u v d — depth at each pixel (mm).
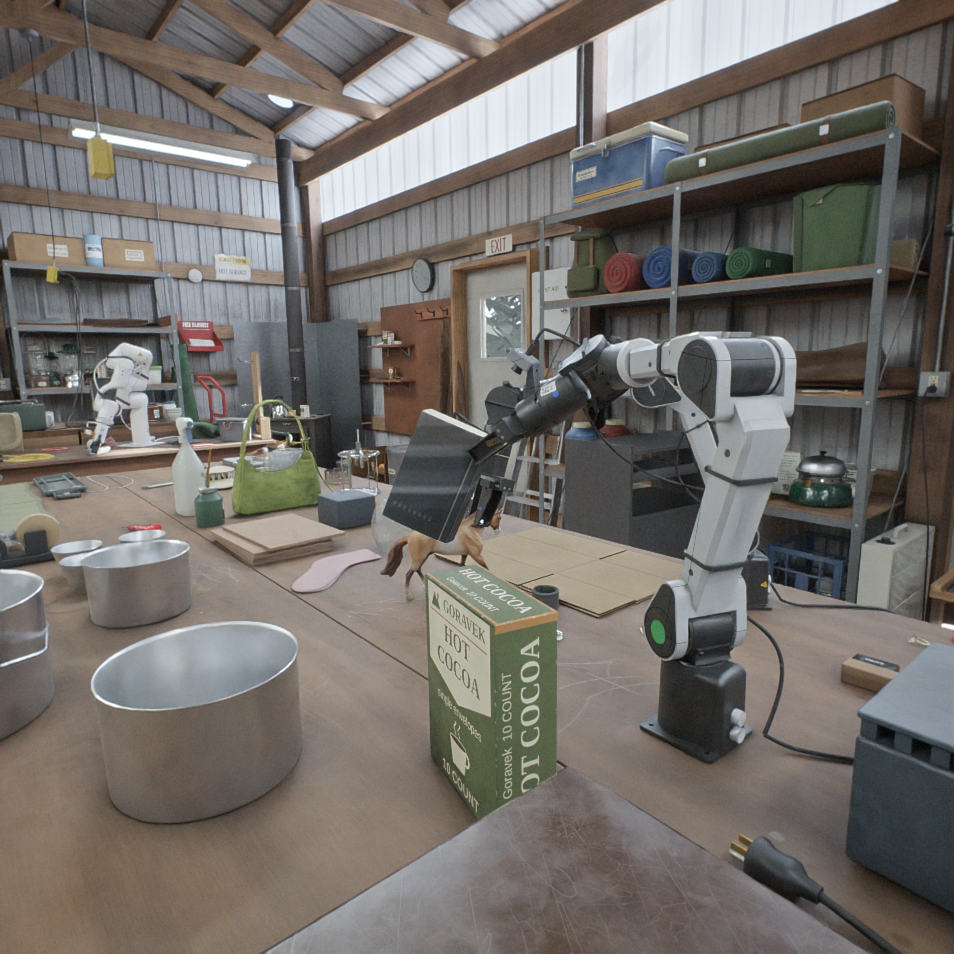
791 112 3197
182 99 6099
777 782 632
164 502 1979
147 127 5829
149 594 1034
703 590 655
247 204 6601
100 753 698
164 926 481
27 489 2220
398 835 570
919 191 2831
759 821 580
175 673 734
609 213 3595
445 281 5489
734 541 632
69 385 5316
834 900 494
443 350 5356
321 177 6540
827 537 3134
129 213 5898
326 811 602
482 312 5161
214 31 5281
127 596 1020
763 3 3235
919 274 2686
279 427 6207
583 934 317
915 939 460
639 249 3969
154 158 5974
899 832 491
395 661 901
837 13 3006
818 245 2670
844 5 2964
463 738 599
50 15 4113
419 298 5810
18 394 5528
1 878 529
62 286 5669
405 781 643
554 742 566
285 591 1186
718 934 316
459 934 318
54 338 5283
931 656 592
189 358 6420
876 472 3066
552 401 861
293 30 5037
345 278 6714
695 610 668
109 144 1907
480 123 4923
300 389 6485
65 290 5687
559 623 1022
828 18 3021
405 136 5674
